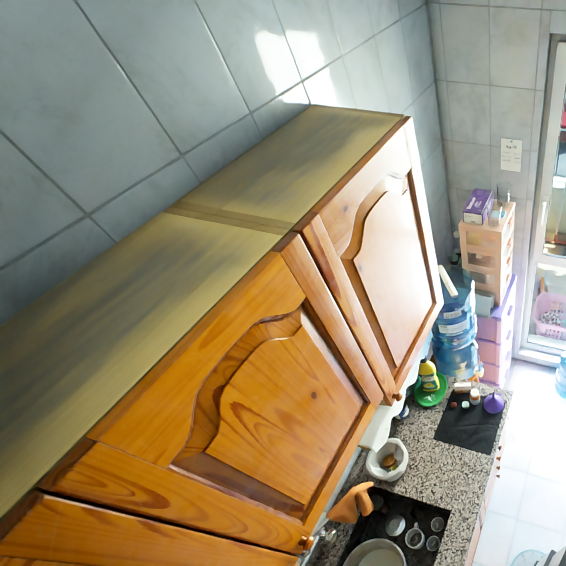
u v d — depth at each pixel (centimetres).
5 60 46.5
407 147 92.1
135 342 49.1
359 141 83.0
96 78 55.0
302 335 70.1
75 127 54.0
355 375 92.6
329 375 81.8
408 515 173.8
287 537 79.9
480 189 177.8
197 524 56.3
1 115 47.2
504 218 173.5
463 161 184.9
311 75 93.7
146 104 61.8
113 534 44.8
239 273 57.0
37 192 51.8
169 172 67.3
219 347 53.1
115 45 56.2
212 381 54.3
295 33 86.3
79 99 53.7
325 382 80.9
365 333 92.7
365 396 101.0
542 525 236.7
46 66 49.9
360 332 90.2
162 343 48.9
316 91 96.3
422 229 112.2
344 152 79.9
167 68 63.4
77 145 54.6
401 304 109.7
